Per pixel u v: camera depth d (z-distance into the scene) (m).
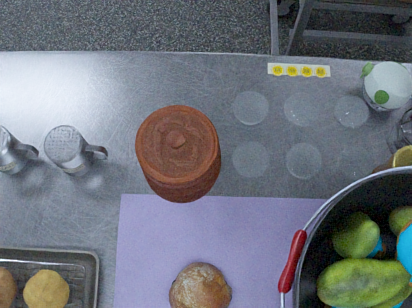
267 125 0.836
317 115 0.844
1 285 0.670
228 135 0.830
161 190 0.740
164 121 0.690
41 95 0.852
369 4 1.099
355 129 0.836
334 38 1.252
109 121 0.836
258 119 0.840
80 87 0.857
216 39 1.872
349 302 0.592
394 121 0.842
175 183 0.665
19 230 0.774
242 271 0.757
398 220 0.622
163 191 0.724
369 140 0.830
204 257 0.764
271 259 0.764
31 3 1.928
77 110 0.843
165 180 0.666
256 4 1.928
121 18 1.902
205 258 0.763
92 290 0.739
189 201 0.778
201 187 0.718
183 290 0.692
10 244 0.767
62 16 1.905
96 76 0.864
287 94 0.856
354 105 0.851
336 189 0.801
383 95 0.778
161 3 1.925
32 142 0.823
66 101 0.848
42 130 0.830
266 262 0.762
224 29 1.888
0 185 0.798
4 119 0.837
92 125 0.834
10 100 0.849
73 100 0.849
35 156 0.794
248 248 0.769
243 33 1.883
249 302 0.742
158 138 0.680
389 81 0.775
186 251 0.766
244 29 1.889
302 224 0.780
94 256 0.739
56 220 0.781
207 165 0.674
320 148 0.824
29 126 0.833
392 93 0.772
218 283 0.707
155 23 1.894
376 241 0.579
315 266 0.755
